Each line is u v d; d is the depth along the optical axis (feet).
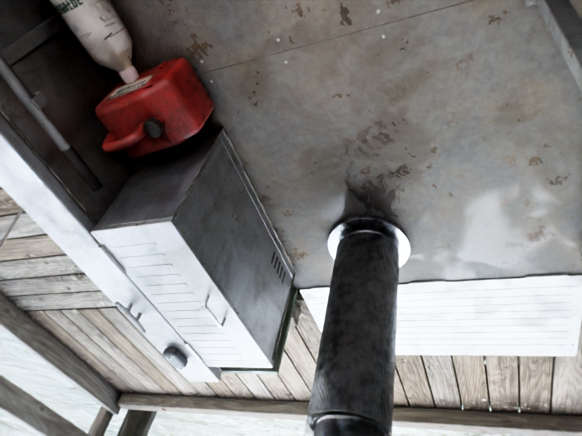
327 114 4.449
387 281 4.839
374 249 5.069
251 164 5.106
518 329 6.193
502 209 4.833
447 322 6.410
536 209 4.743
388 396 4.040
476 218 4.994
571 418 7.507
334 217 5.430
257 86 4.388
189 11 3.996
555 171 4.380
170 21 4.098
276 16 3.871
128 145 4.031
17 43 3.665
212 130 4.878
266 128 4.716
